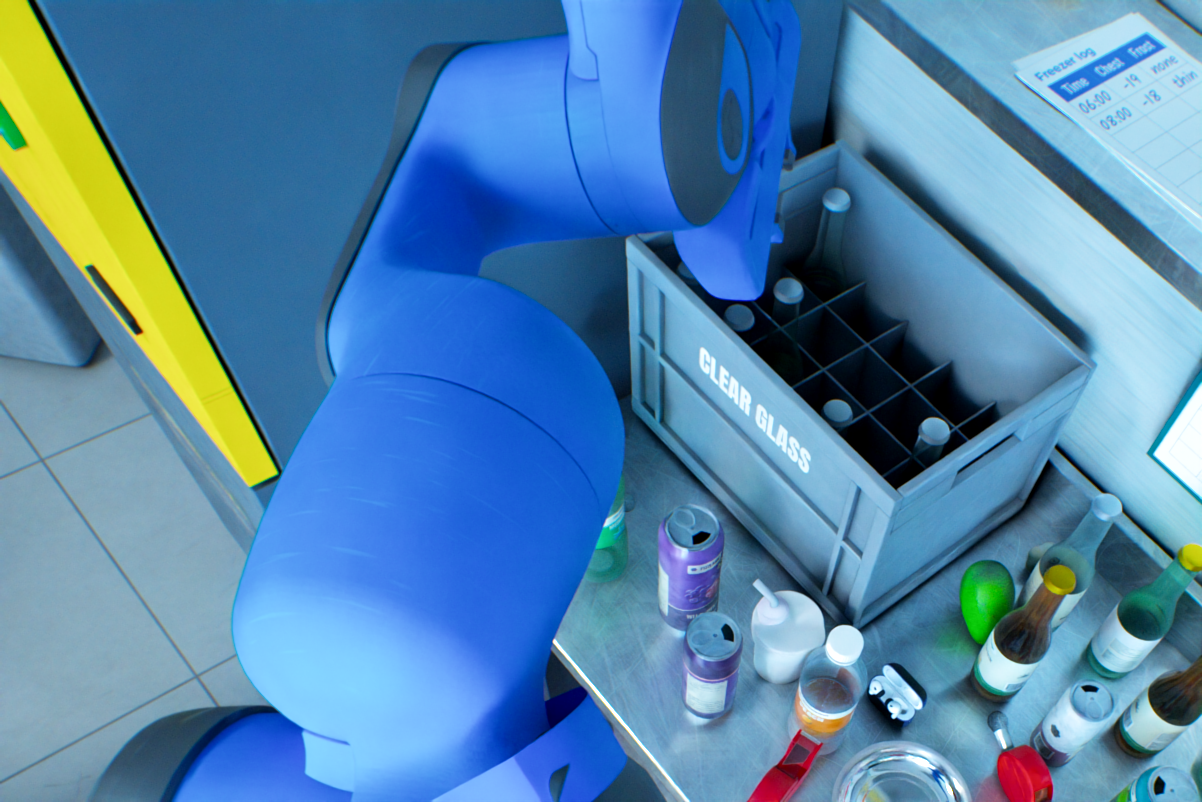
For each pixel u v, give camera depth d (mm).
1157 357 1070
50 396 2108
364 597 317
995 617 1168
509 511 350
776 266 1232
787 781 1022
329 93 788
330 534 323
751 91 551
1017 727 1169
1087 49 799
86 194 727
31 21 634
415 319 376
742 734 1108
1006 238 1134
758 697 1130
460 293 388
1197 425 1048
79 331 2101
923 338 1233
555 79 501
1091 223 1039
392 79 813
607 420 404
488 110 510
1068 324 1136
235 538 1941
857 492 992
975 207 1143
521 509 354
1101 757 1170
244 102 751
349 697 326
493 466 349
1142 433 1144
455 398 352
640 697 1107
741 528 1223
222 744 372
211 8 693
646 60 490
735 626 1003
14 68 646
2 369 2116
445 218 501
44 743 1808
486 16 827
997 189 1106
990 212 1131
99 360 2164
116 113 701
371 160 852
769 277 1239
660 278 1030
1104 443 1196
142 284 801
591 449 390
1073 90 773
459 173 519
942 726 1153
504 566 346
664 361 1127
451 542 333
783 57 704
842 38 1152
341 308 425
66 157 702
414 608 322
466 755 354
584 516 385
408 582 323
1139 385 1109
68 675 1867
